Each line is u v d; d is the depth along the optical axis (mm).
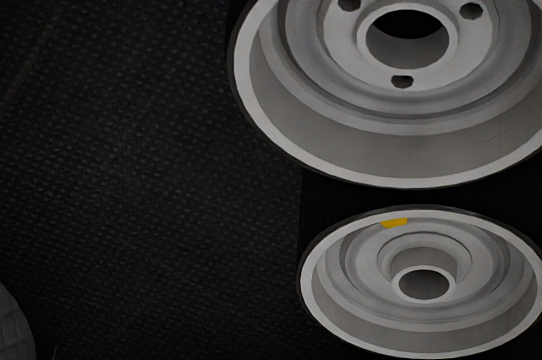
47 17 280
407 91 189
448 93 189
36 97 296
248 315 345
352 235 245
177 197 316
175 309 346
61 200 319
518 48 182
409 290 250
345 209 236
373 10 176
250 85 179
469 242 245
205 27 279
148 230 325
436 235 243
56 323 353
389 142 192
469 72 184
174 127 300
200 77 289
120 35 282
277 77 187
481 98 189
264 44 183
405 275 251
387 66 183
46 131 304
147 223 323
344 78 188
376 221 234
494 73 186
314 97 190
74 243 330
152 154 306
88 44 285
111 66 288
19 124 303
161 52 285
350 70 185
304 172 255
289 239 324
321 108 191
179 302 343
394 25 206
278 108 185
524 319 250
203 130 300
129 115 298
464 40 180
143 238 327
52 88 294
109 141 304
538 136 182
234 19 172
